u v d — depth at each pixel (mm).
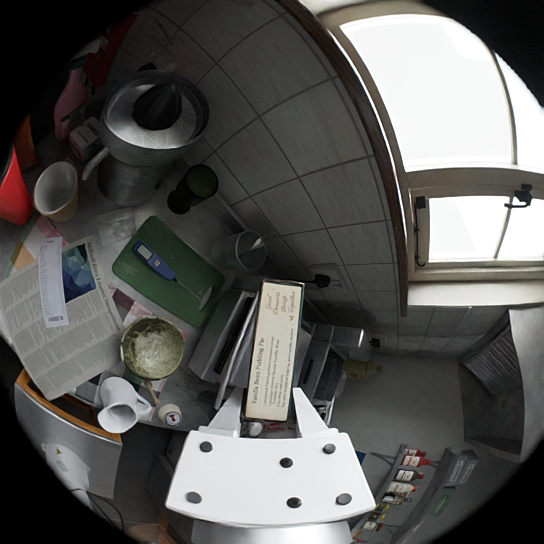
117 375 264
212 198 455
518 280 315
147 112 130
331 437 66
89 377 203
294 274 704
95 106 144
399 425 825
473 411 537
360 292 639
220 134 308
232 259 437
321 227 453
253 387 112
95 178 225
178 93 137
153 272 358
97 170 213
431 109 198
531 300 239
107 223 269
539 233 172
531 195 127
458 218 378
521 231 236
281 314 133
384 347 1093
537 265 223
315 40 100
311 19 66
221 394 305
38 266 128
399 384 1020
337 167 304
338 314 877
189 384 416
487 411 452
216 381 379
